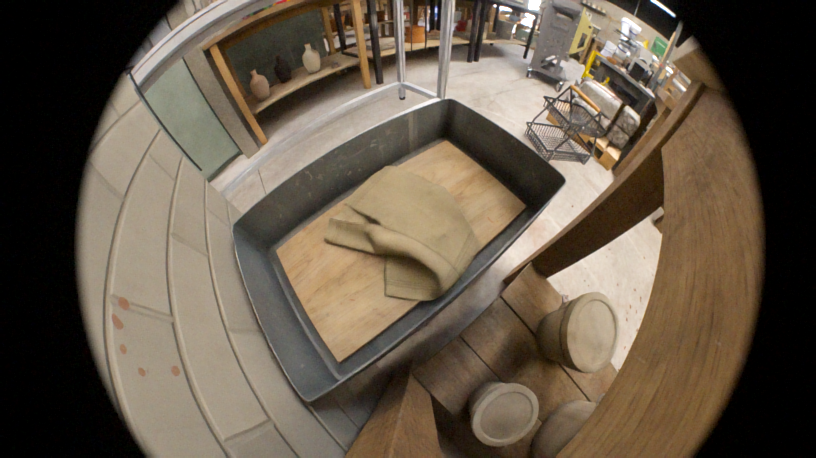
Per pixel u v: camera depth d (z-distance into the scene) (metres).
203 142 0.711
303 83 0.941
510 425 0.270
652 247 0.770
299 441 0.128
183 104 0.432
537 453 0.274
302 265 0.334
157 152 0.105
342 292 0.317
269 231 0.332
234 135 0.807
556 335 0.328
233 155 0.983
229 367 0.124
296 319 0.306
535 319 0.451
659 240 0.791
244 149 0.928
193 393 0.064
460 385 0.397
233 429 0.075
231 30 0.312
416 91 1.016
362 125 1.052
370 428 0.180
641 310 0.634
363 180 0.421
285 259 0.337
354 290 0.319
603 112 0.833
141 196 0.076
